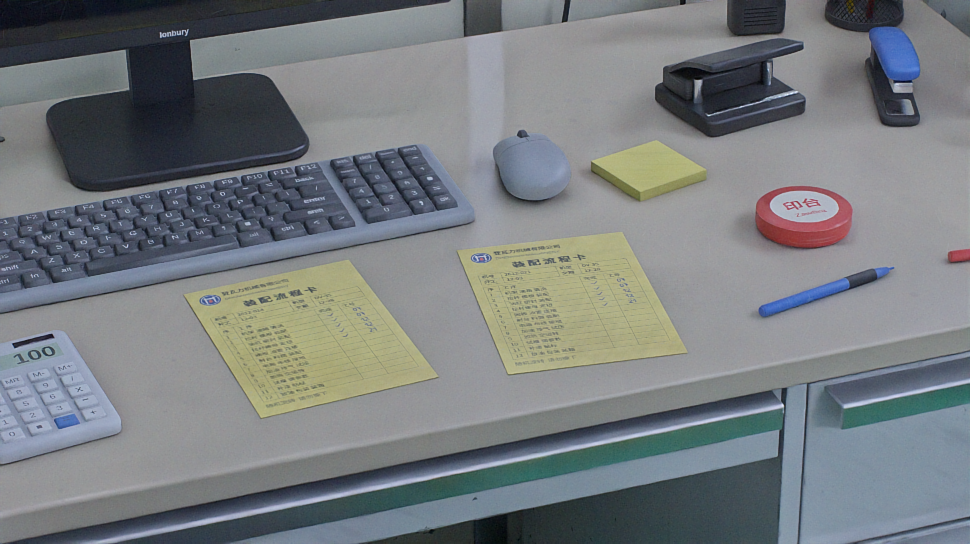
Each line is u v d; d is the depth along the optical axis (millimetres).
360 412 1859
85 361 1931
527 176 2146
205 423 1848
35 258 2042
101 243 2059
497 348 1939
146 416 1858
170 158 2221
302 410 1863
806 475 2016
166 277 2039
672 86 2317
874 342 1942
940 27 2491
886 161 2223
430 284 2033
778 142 2260
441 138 2277
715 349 1934
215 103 2324
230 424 1847
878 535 2075
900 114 2289
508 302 2003
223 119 2293
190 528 1795
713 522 2183
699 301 2002
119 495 1771
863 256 2065
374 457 1831
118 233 2081
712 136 2271
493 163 2230
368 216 2100
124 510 1779
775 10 2466
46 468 1797
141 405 1872
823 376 1939
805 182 2188
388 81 2391
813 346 1936
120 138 2260
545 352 1932
